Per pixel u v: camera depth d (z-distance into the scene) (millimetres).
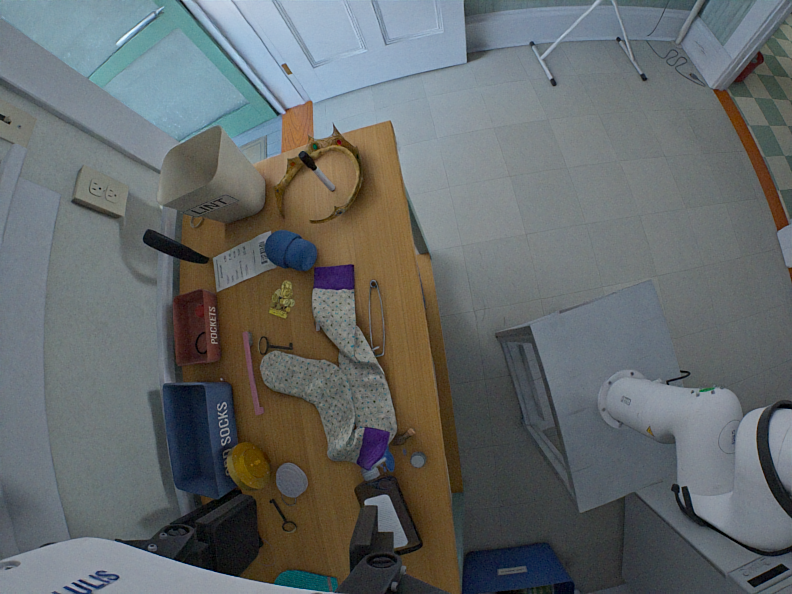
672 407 321
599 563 1008
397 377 502
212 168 577
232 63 1328
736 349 1014
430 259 1436
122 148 515
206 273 629
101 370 438
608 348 558
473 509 1210
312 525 489
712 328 1069
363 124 1654
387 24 1281
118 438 435
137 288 555
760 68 1092
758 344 976
